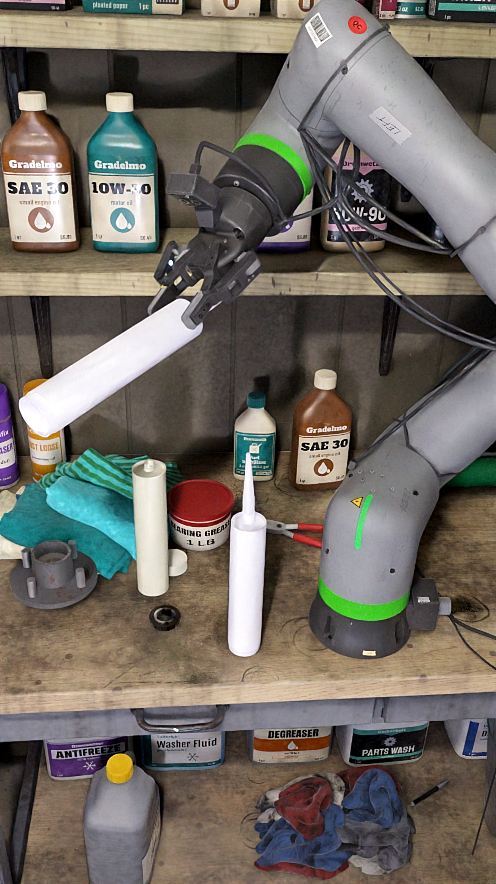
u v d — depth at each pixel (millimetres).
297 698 1156
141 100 1319
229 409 1623
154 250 1299
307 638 1215
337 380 1610
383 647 1178
